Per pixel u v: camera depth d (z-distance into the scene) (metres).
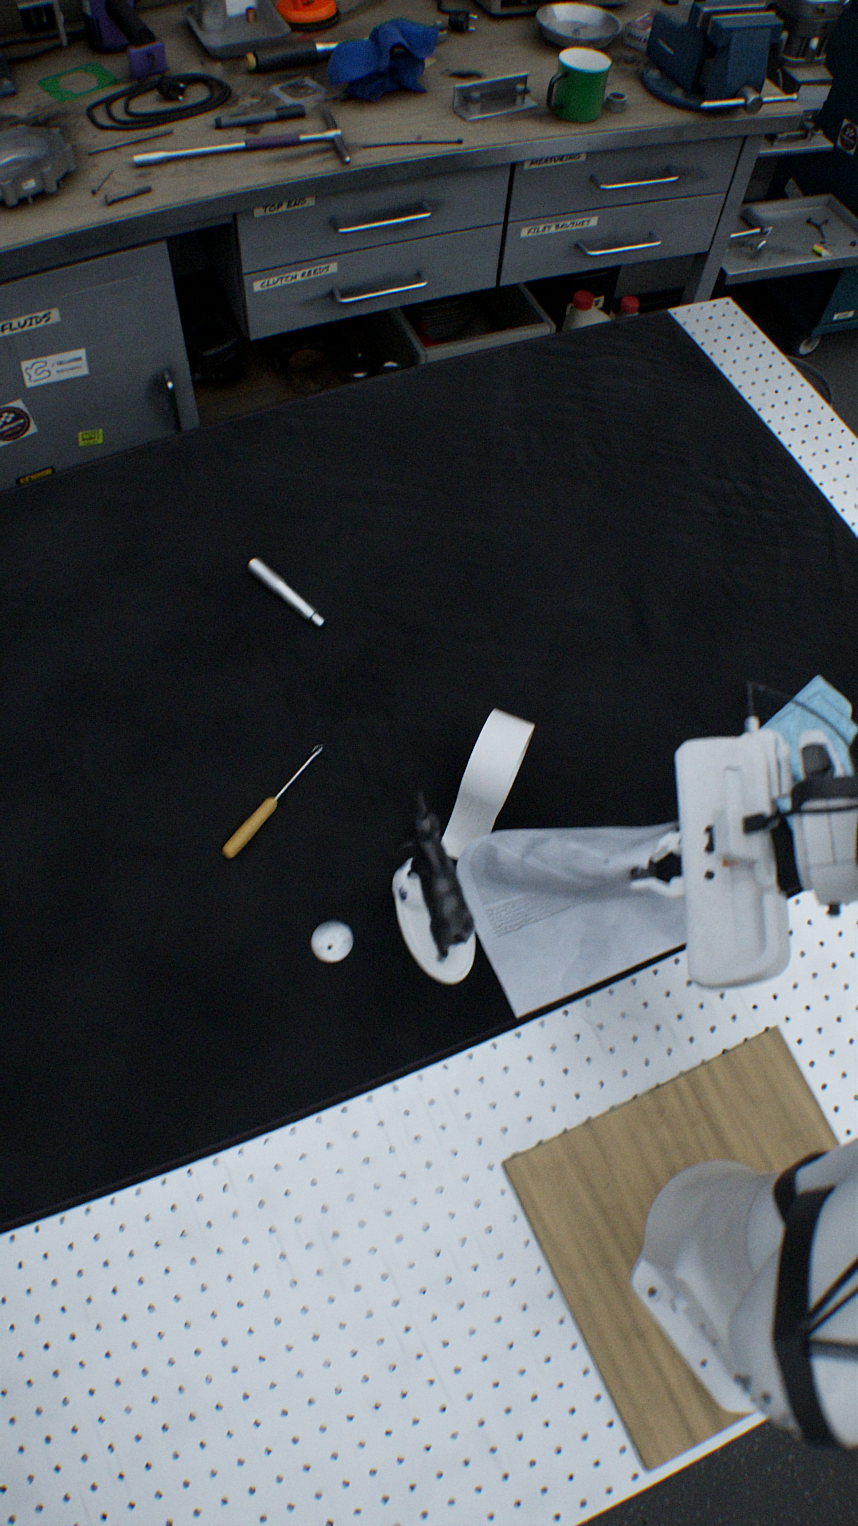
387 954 0.908
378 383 1.252
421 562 1.116
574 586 1.109
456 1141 0.833
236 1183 0.809
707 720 1.035
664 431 1.234
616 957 0.913
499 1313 0.767
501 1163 0.823
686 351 1.313
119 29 1.329
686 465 1.207
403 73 1.271
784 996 0.901
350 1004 0.885
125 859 0.940
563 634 1.078
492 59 1.378
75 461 1.535
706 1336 0.730
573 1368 0.747
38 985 0.879
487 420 1.227
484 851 0.897
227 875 0.937
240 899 0.926
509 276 1.537
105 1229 0.784
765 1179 0.648
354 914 0.924
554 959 0.910
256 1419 0.720
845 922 0.937
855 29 1.703
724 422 1.249
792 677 1.066
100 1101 0.834
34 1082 0.838
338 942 0.908
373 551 1.121
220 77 1.326
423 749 1.006
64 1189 0.797
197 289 2.087
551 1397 0.736
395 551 1.122
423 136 1.251
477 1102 0.849
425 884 0.820
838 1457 1.271
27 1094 0.832
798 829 0.675
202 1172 0.812
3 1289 0.755
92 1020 0.867
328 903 0.928
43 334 1.297
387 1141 0.831
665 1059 0.871
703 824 0.729
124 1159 0.812
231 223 1.283
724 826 0.650
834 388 2.315
